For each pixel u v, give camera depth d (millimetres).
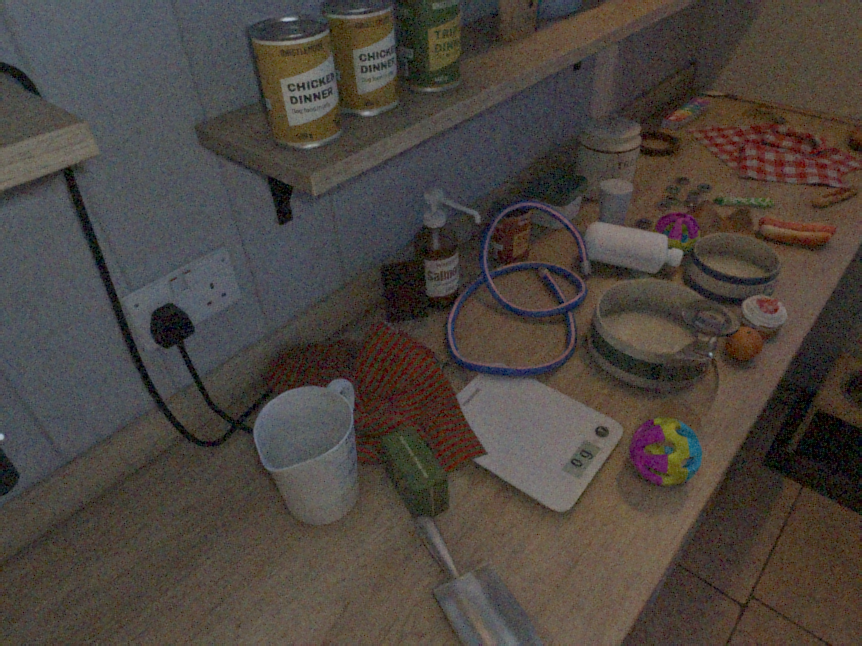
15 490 696
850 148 1429
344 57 633
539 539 700
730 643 1436
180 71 642
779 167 1356
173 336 737
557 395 847
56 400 689
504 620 625
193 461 810
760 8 1578
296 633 632
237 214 773
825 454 1827
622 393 868
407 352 870
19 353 636
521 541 700
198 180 711
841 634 1439
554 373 905
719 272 990
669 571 1374
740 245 1082
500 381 873
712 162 1407
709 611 1494
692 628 1465
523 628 611
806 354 1987
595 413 819
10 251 589
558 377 898
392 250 1046
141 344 739
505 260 1109
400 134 636
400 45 709
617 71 1414
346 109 673
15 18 517
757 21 1597
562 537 701
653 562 673
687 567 1583
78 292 657
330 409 729
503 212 1039
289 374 905
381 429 801
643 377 861
